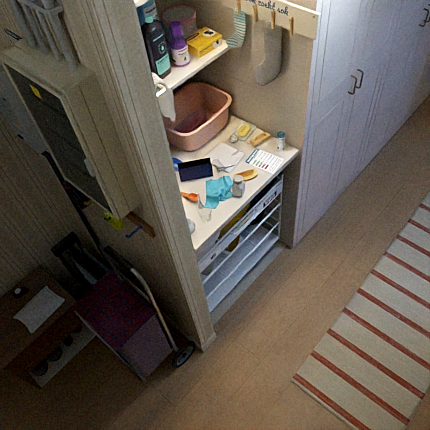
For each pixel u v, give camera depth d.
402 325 2.408
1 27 1.233
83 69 1.017
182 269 1.706
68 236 2.264
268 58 1.735
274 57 1.711
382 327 2.410
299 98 1.832
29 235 2.136
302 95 1.809
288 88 1.837
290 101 1.882
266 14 1.613
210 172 1.952
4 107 1.530
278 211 2.492
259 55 1.822
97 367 2.382
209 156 2.041
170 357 2.392
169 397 2.266
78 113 1.034
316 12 1.471
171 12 1.903
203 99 2.228
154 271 1.949
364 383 2.240
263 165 1.997
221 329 2.469
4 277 2.148
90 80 1.011
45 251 2.280
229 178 1.955
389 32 2.114
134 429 2.183
